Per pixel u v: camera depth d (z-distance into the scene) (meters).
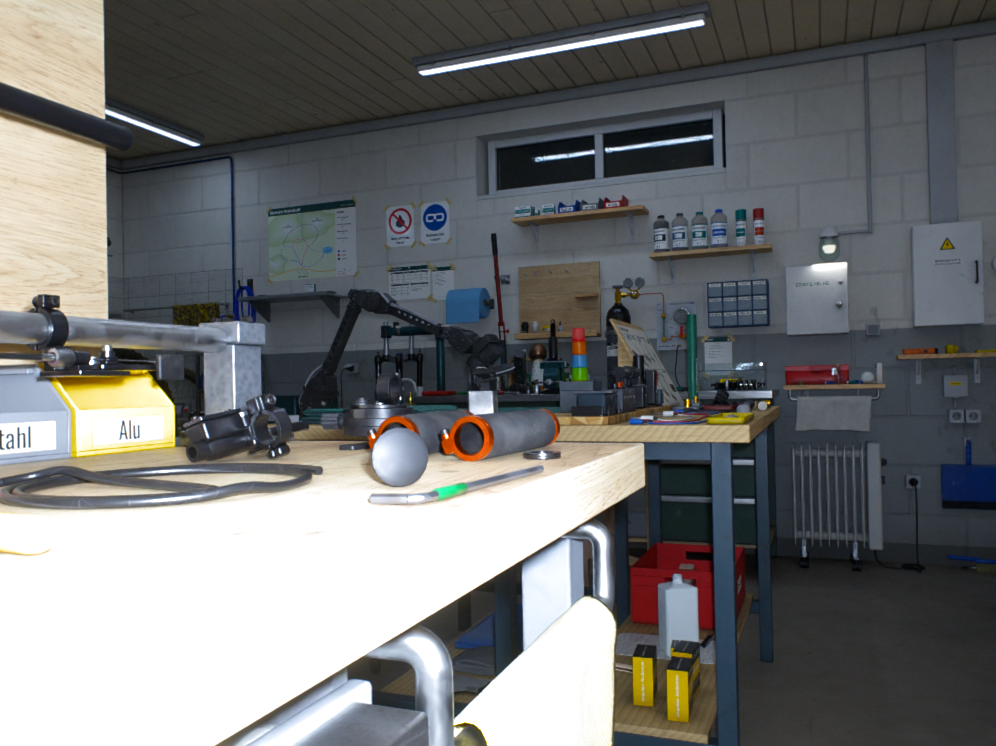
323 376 2.807
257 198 5.644
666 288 4.593
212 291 5.788
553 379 4.117
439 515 0.314
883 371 4.179
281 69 4.427
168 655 0.182
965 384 4.003
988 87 4.008
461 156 5.067
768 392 3.741
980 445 4.017
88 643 0.163
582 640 0.504
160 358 0.610
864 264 4.214
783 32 4.088
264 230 5.621
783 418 4.361
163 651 0.180
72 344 0.599
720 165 4.605
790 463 4.347
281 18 3.819
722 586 1.662
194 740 0.188
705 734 1.678
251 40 4.052
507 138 5.091
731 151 4.463
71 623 0.176
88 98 0.861
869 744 2.098
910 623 3.120
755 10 3.838
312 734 0.304
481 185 5.105
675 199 4.575
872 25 4.038
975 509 4.024
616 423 1.796
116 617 0.180
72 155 0.841
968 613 3.235
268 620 0.214
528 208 4.728
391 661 2.811
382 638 0.269
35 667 0.152
